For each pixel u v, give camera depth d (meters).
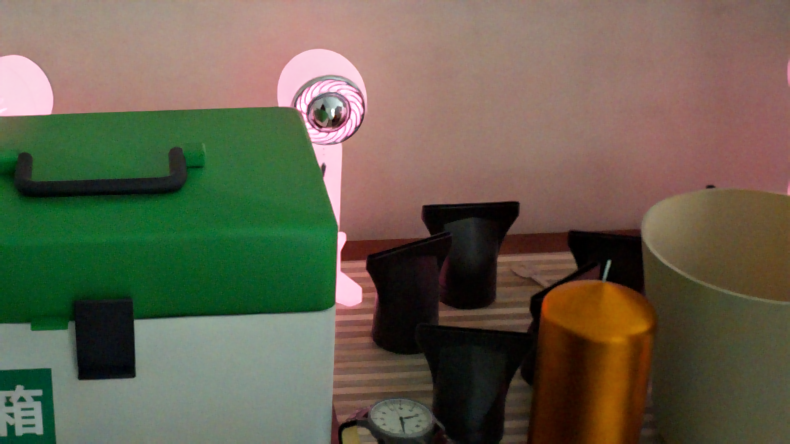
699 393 0.894
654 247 0.947
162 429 0.904
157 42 1.162
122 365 0.872
